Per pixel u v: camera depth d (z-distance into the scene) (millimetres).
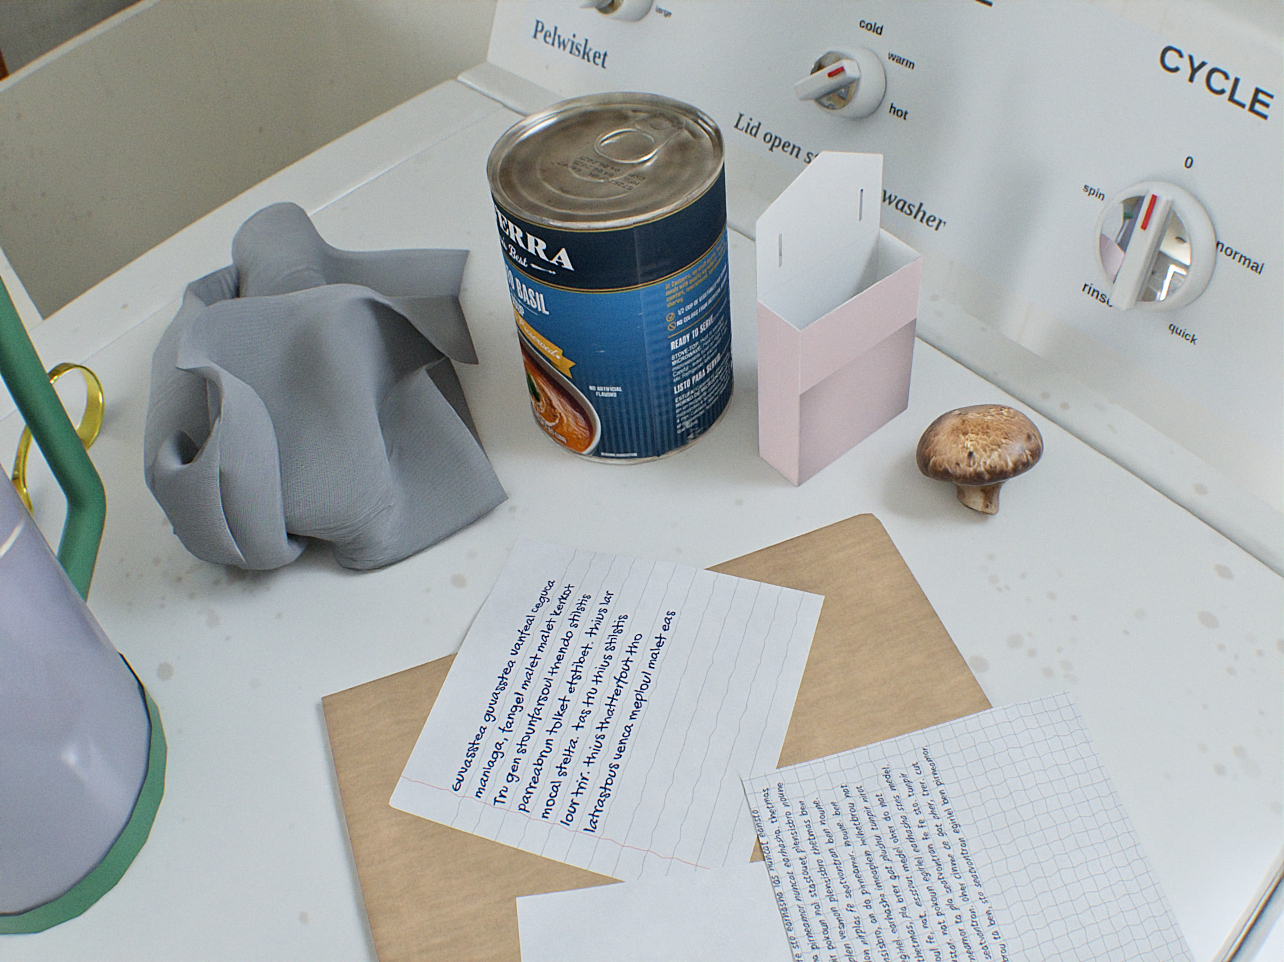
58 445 356
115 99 1040
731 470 449
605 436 444
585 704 379
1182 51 398
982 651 386
